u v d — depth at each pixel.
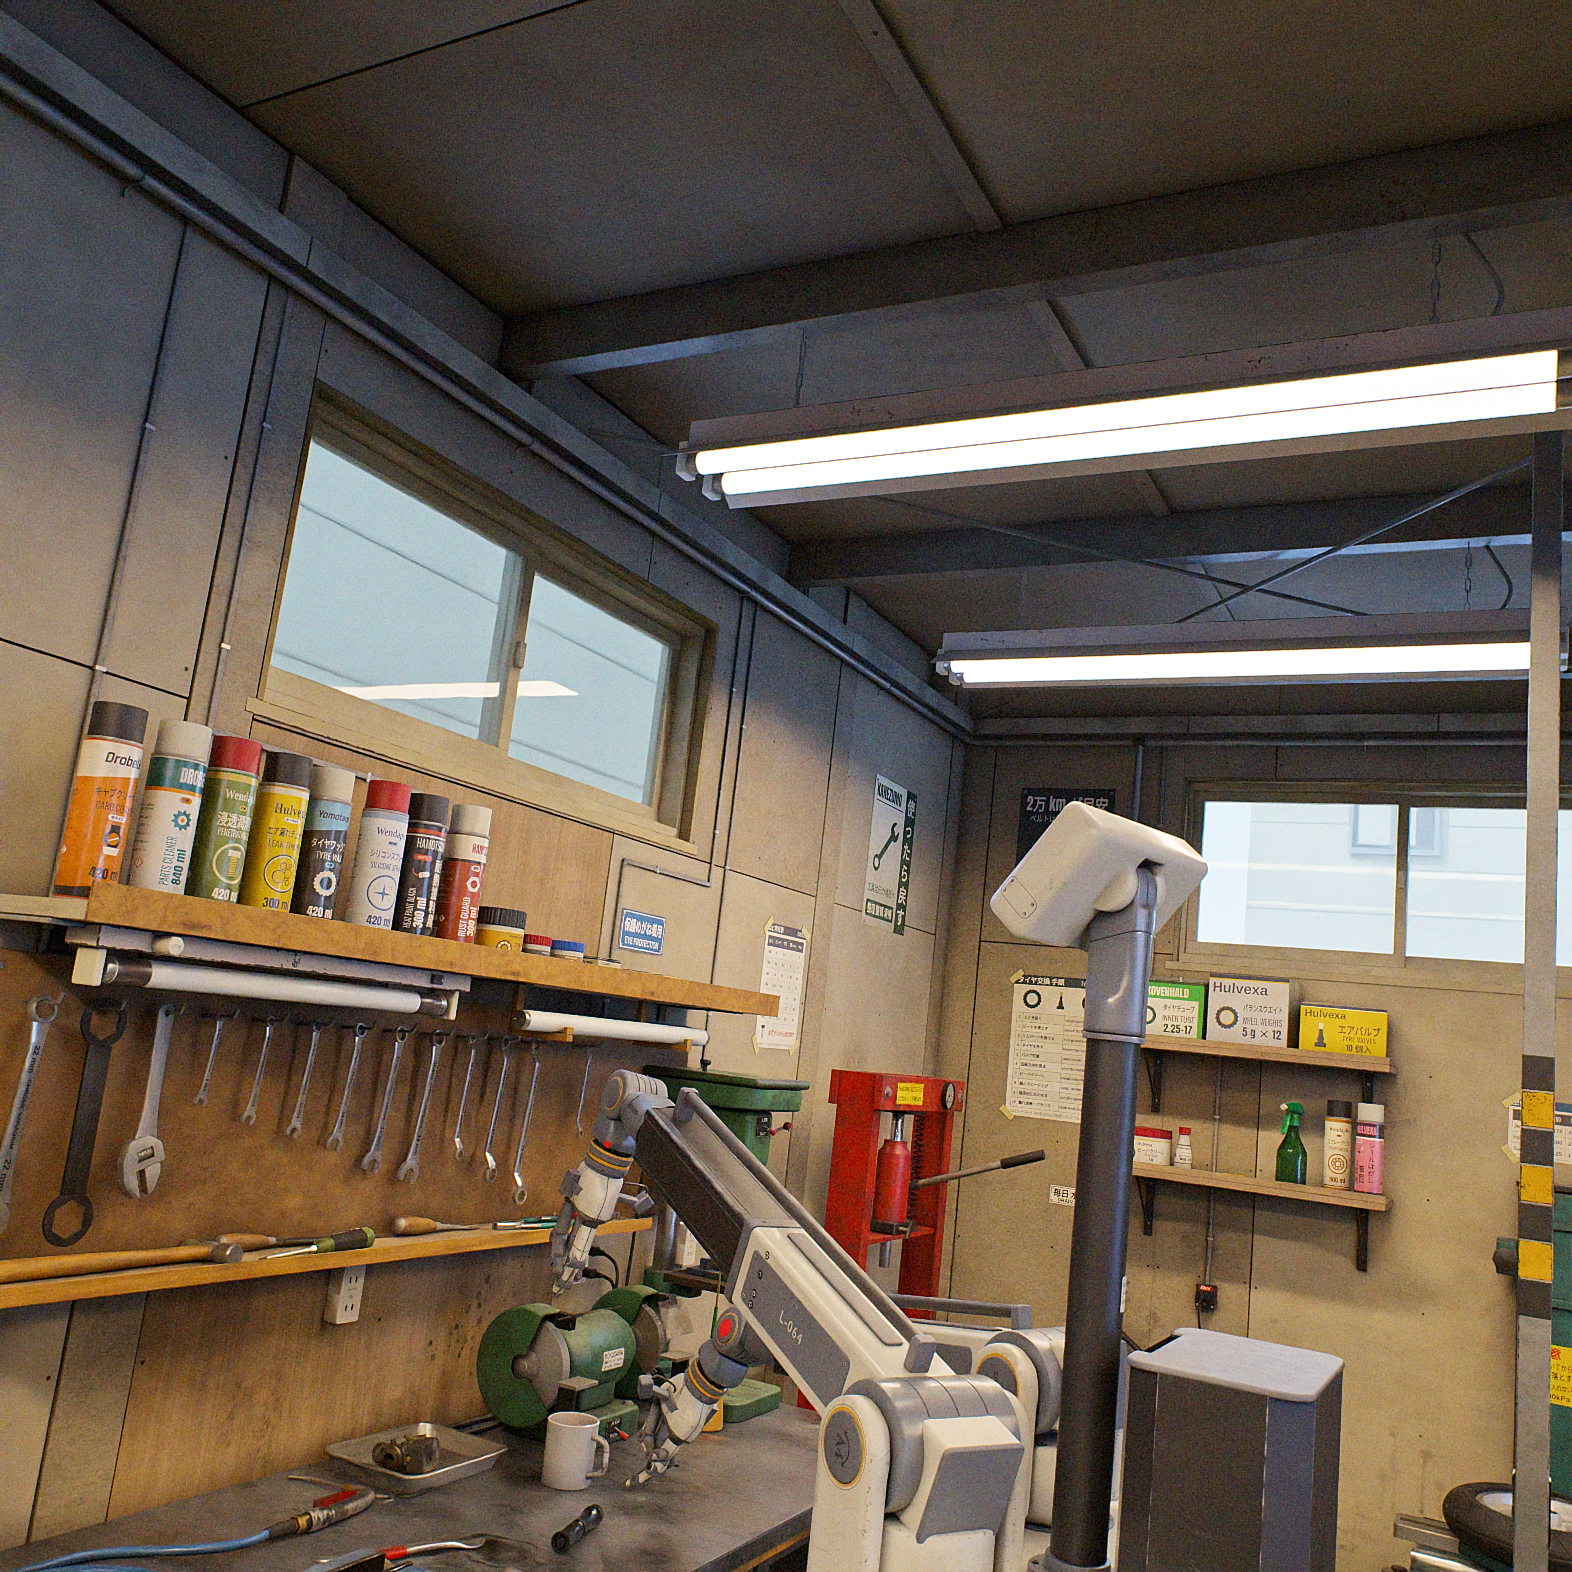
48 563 1.708
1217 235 1.858
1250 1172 3.814
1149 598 3.512
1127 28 1.613
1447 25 1.555
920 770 4.150
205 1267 1.756
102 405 1.769
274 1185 2.003
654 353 2.307
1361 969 3.817
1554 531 2.049
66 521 1.728
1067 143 1.825
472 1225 2.369
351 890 1.989
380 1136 2.149
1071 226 1.963
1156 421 1.824
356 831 2.163
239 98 1.923
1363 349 1.725
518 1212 2.489
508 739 2.555
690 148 1.921
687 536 2.940
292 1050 2.028
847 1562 1.117
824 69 1.735
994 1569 1.188
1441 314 2.120
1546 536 2.053
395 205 2.140
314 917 1.808
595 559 2.723
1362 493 2.773
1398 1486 3.503
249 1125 1.962
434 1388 2.337
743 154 1.921
